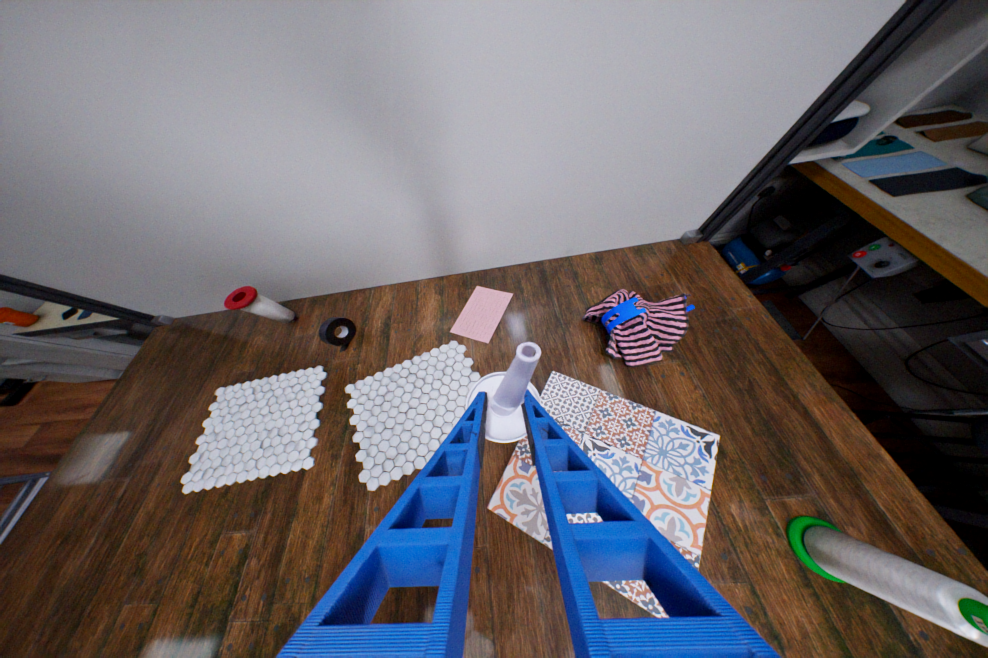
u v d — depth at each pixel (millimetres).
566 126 325
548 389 436
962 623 193
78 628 366
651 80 287
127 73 243
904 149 737
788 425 363
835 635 264
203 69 245
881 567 234
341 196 389
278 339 596
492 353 493
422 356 507
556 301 533
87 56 230
